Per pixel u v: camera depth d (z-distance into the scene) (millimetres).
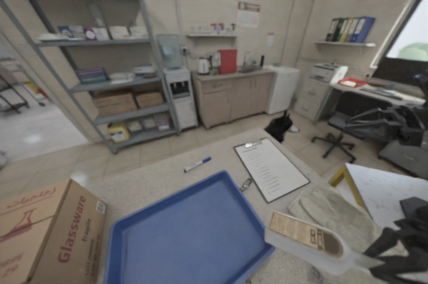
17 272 188
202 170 562
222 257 329
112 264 292
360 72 1980
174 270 308
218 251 339
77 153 1691
